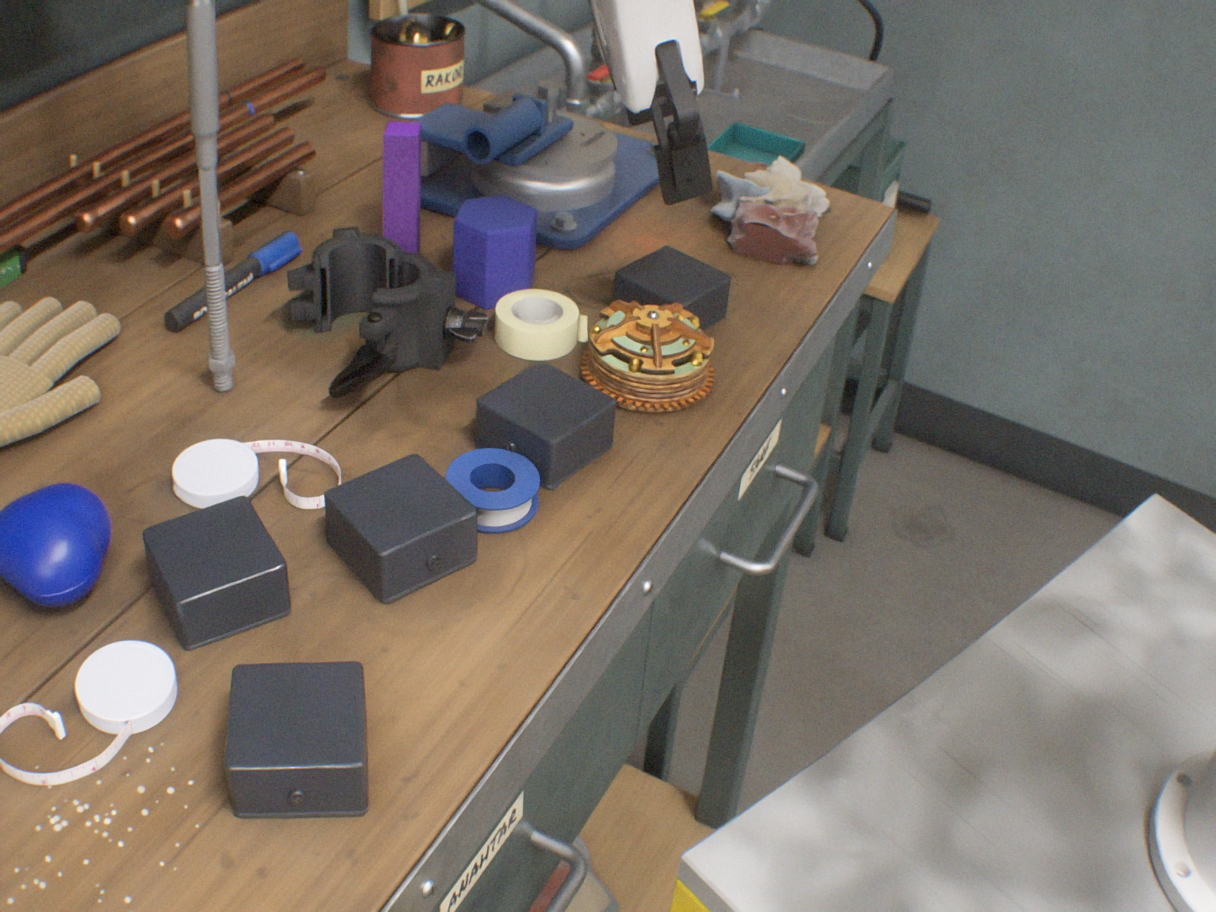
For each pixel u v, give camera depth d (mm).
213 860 482
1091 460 2275
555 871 1283
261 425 727
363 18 1299
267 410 740
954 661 612
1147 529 713
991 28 2004
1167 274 2040
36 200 867
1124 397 2185
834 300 912
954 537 2206
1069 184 2062
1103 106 1966
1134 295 2089
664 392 762
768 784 1725
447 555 628
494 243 829
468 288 854
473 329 778
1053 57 1972
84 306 791
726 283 851
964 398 2354
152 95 1010
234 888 472
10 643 564
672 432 754
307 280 791
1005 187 2125
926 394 2391
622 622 653
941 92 2103
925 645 1974
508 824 647
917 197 2129
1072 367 2213
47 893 455
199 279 862
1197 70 1851
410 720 556
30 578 559
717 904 497
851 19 2121
